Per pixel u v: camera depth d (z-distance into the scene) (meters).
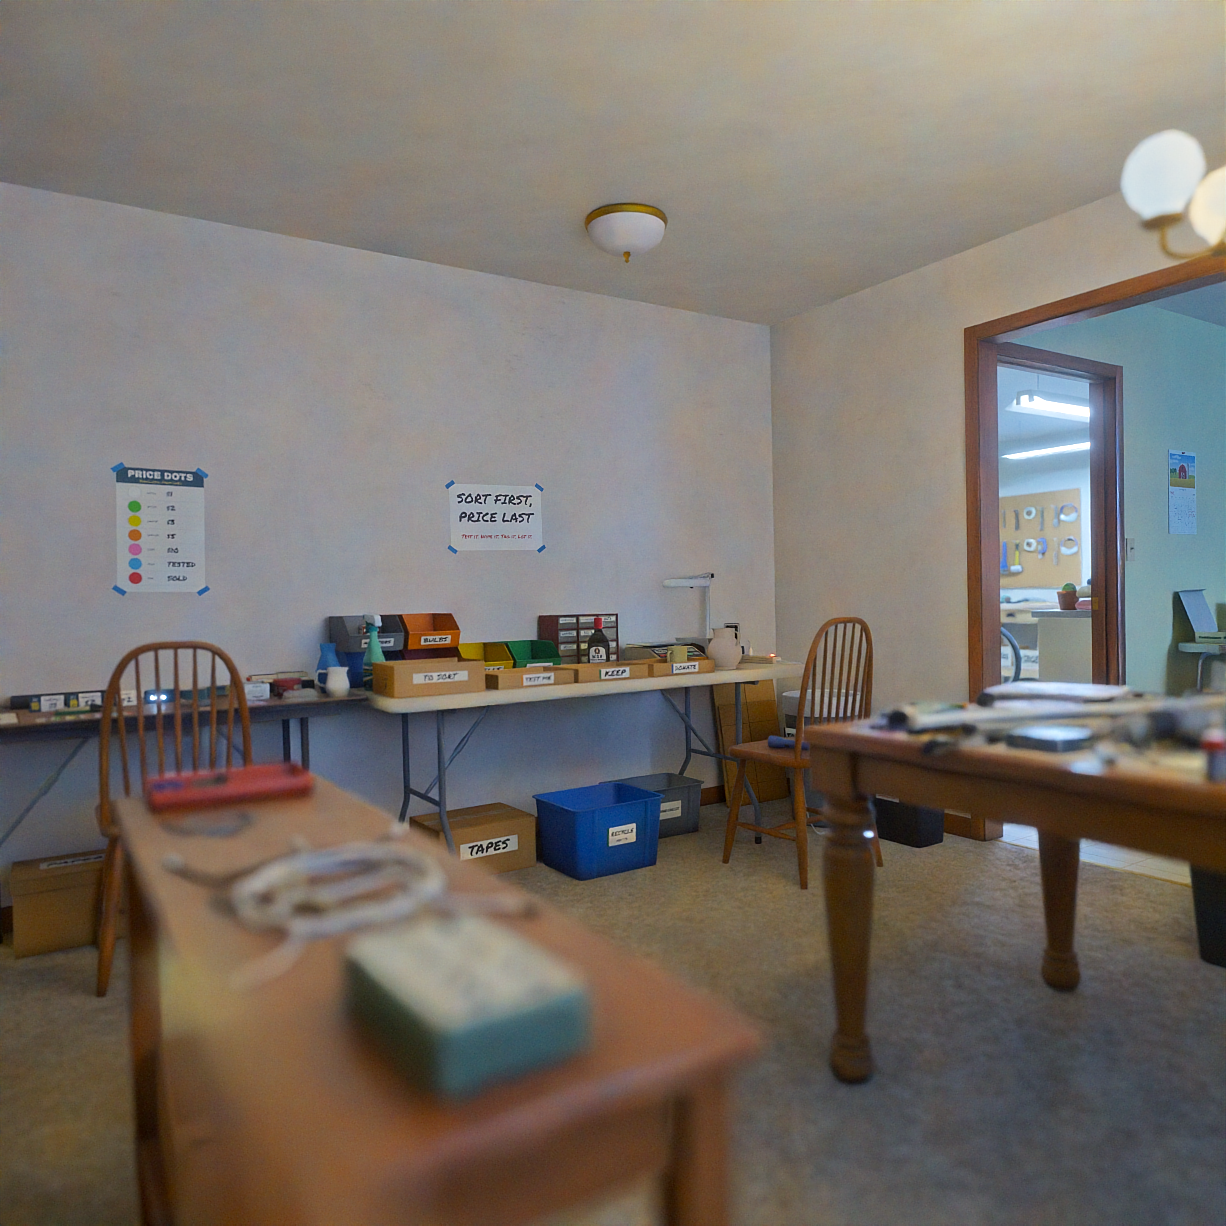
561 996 0.616
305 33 2.221
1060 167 3.026
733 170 2.993
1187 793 1.311
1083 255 3.341
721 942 2.751
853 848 1.912
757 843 3.816
